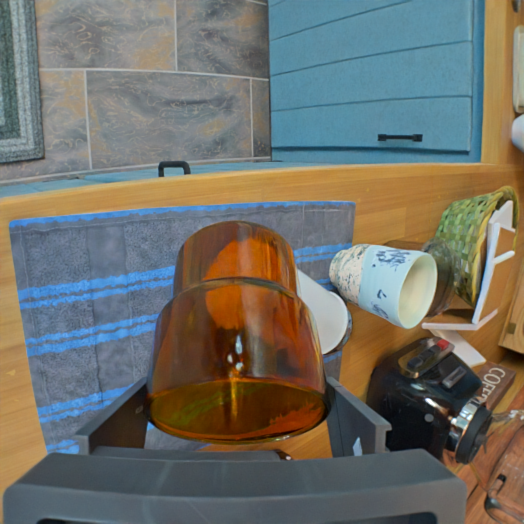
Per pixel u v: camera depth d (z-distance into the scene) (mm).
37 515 64
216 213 314
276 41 1178
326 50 1029
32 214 227
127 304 281
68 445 270
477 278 551
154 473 76
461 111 771
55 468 73
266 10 1299
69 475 71
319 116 1112
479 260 530
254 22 1282
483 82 730
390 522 81
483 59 715
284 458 413
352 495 68
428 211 545
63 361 257
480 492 679
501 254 533
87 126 1029
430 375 506
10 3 803
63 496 64
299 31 1092
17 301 232
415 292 394
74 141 1015
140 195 273
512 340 964
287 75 1177
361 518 68
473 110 766
